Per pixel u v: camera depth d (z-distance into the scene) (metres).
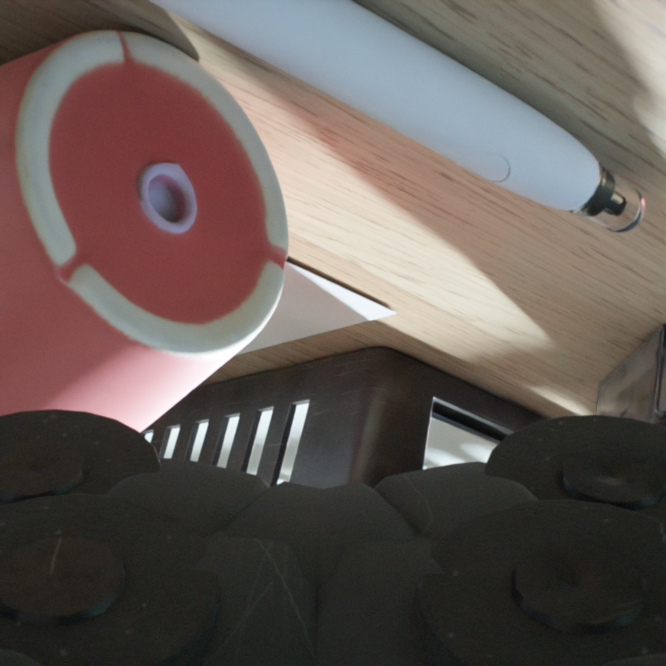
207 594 0.069
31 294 0.261
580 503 0.076
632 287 0.376
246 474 0.081
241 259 0.297
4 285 0.262
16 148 0.257
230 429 0.594
